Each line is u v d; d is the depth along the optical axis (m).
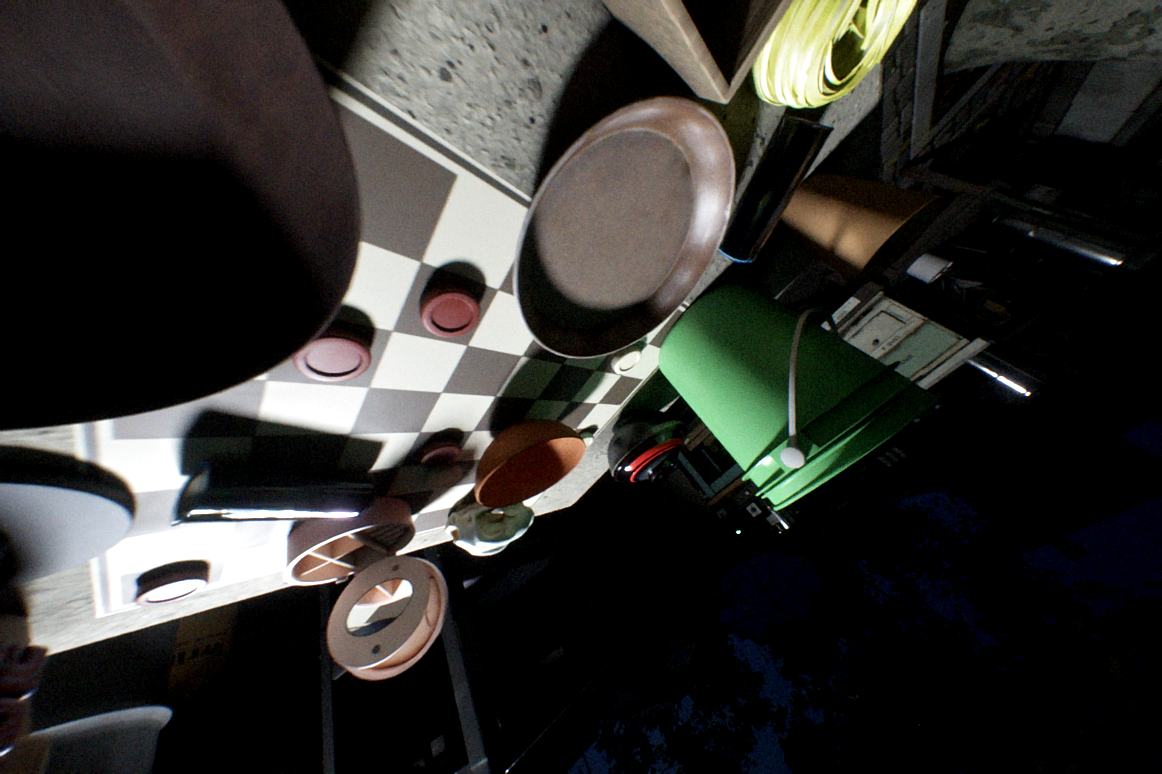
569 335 0.263
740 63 0.145
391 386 0.224
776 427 0.272
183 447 0.181
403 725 1.380
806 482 0.257
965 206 1.695
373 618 0.299
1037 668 1.731
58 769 0.599
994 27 1.235
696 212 0.245
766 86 0.191
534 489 0.368
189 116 0.105
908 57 1.277
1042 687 1.590
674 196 0.226
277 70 0.089
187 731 1.762
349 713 1.550
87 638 0.246
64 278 0.112
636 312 0.293
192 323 0.125
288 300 0.128
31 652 0.145
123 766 0.675
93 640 0.251
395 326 0.194
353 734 1.310
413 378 0.229
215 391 0.123
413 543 0.416
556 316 0.249
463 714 0.696
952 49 1.345
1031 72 1.823
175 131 0.106
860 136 0.292
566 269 0.222
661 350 0.376
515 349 0.260
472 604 1.174
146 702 0.746
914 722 2.115
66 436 0.151
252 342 0.128
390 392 0.227
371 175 0.140
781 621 4.126
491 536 0.395
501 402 0.300
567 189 0.183
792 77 0.176
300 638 2.242
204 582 0.253
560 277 0.224
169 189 0.114
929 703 1.864
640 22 0.133
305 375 0.178
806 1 0.154
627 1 0.126
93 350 0.114
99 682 0.690
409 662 0.309
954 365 1.725
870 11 0.164
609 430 0.482
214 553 0.251
